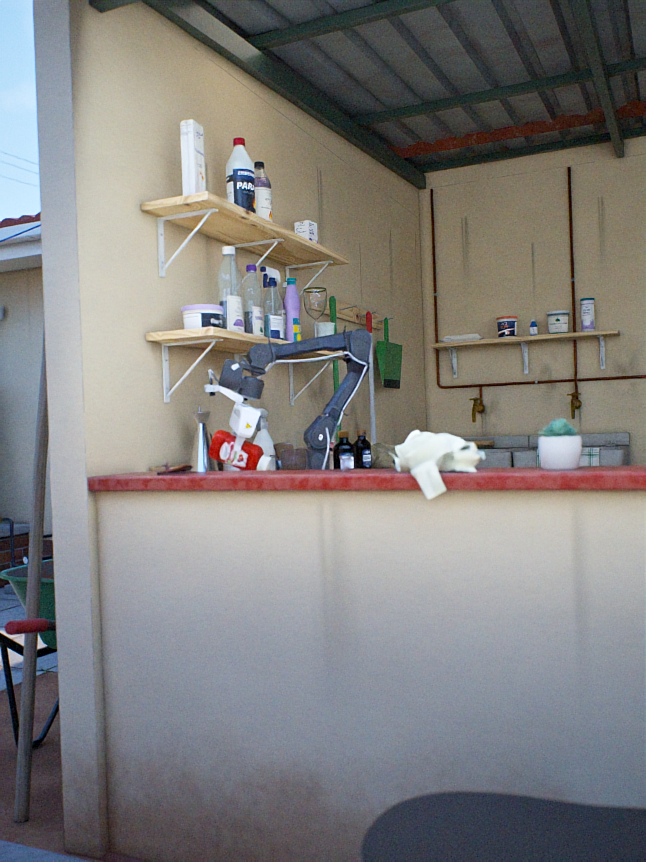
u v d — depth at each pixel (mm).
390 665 1699
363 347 2158
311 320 3241
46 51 2006
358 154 3789
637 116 4075
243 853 1857
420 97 3610
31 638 2187
